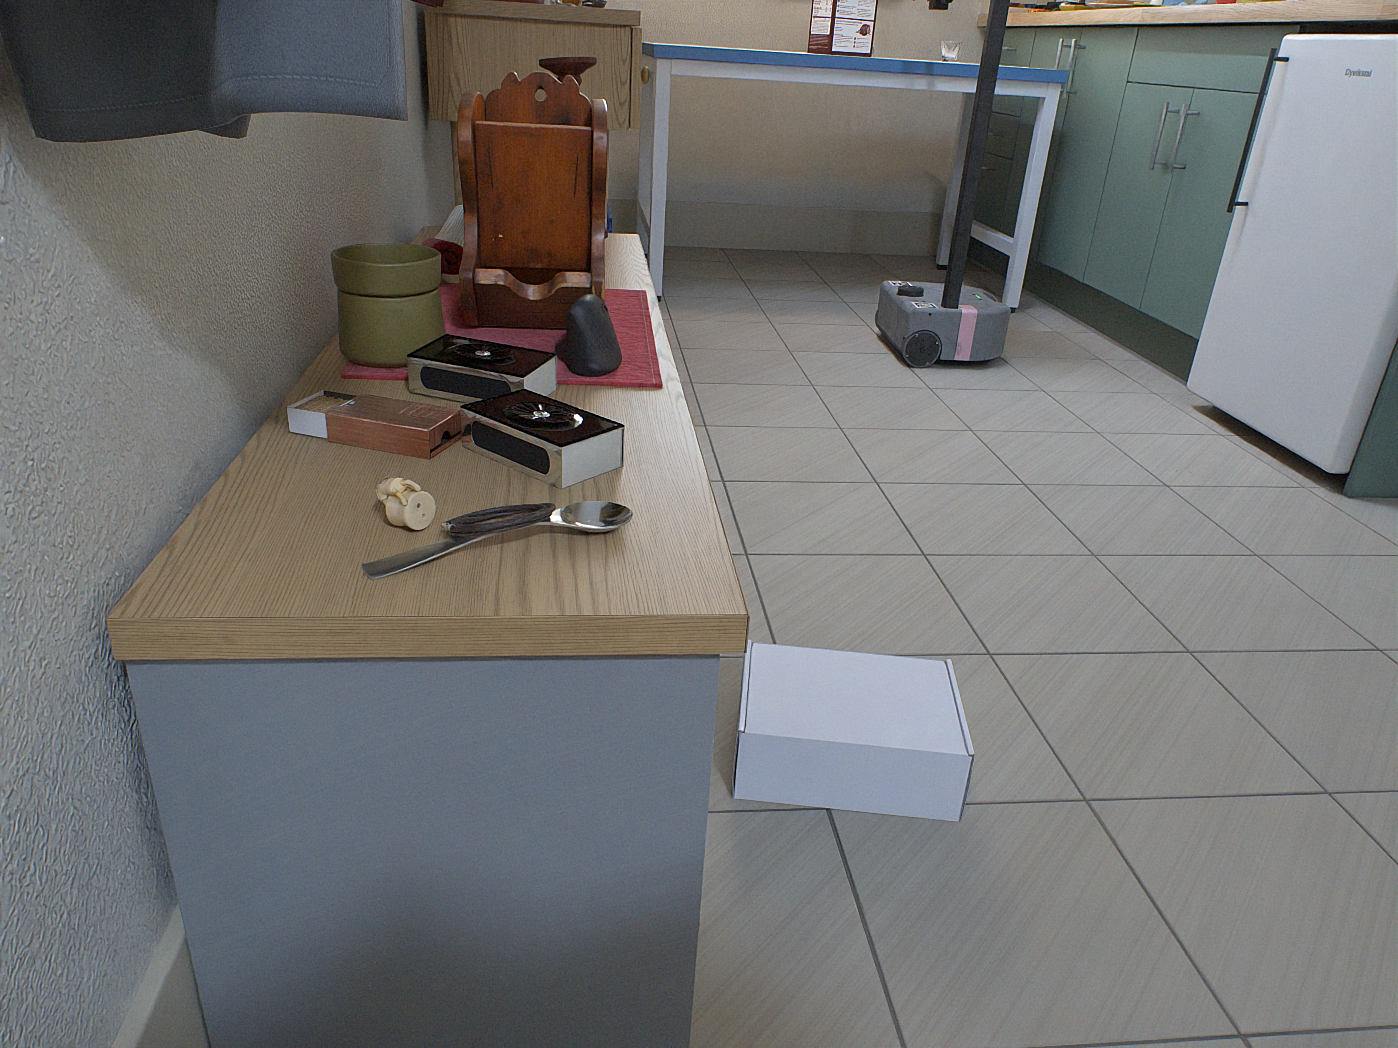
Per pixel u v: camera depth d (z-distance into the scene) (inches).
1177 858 42.49
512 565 26.14
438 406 33.68
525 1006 30.15
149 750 24.83
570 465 30.66
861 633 57.41
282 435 33.26
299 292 40.75
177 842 26.13
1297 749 49.89
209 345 30.82
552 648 24.35
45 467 21.35
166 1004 26.48
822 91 154.20
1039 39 135.06
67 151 22.20
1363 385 77.40
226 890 26.99
